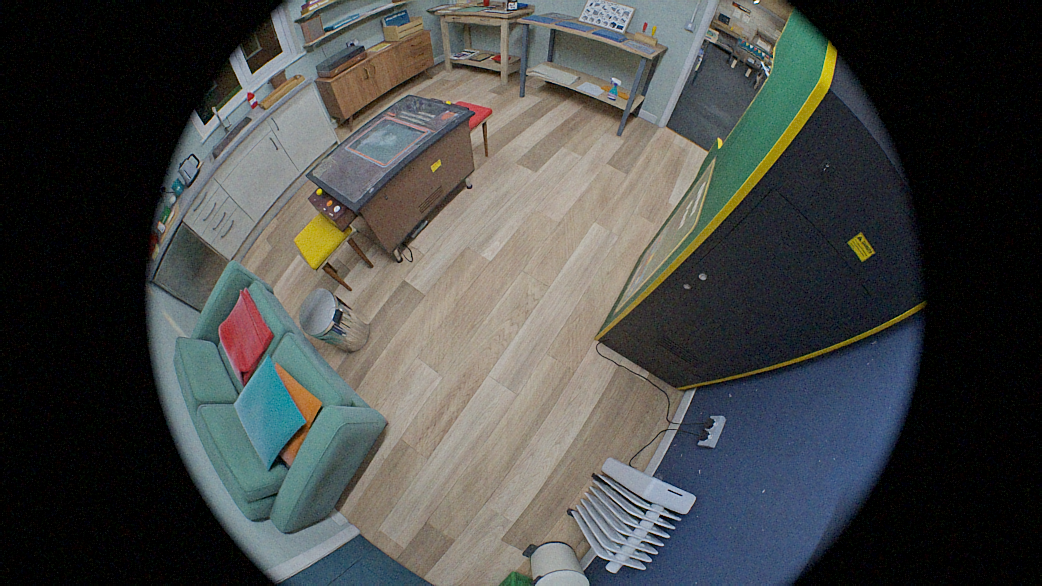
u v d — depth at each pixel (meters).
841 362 0.512
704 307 0.821
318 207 1.155
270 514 0.580
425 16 2.059
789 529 0.340
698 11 1.182
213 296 0.906
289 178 1.719
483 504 1.231
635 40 1.598
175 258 0.828
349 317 1.304
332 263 1.674
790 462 0.518
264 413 0.722
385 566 0.902
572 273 1.751
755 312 0.681
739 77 3.969
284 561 0.432
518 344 1.572
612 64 2.132
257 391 0.755
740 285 0.650
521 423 1.415
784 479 0.495
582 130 2.300
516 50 2.458
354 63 1.647
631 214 1.961
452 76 2.650
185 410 0.536
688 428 1.252
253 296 1.102
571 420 1.436
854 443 0.314
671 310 0.949
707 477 0.858
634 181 2.095
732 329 0.809
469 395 1.451
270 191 1.594
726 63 4.310
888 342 0.326
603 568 0.919
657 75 1.988
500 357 1.539
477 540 1.139
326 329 1.130
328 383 1.020
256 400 0.737
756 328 0.725
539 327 1.615
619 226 1.911
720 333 0.868
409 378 1.455
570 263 1.776
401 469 1.260
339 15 1.244
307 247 1.213
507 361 1.533
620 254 1.826
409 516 1.155
